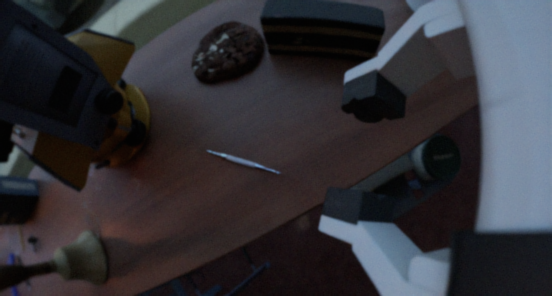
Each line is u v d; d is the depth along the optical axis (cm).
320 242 120.1
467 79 19.6
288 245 120.9
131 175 20.2
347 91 6.5
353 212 5.2
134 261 18.6
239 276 119.4
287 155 19.4
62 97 8.5
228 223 18.8
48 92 7.3
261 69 21.0
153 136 20.7
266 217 18.7
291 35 17.9
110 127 15.4
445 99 19.4
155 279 18.2
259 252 121.2
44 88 6.9
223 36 20.1
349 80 6.5
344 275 116.1
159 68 22.2
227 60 19.7
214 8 23.4
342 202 5.6
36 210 20.9
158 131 20.7
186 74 21.7
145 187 19.8
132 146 19.3
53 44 6.4
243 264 120.5
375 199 5.4
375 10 15.2
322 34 17.2
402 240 5.0
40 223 20.4
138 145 19.9
